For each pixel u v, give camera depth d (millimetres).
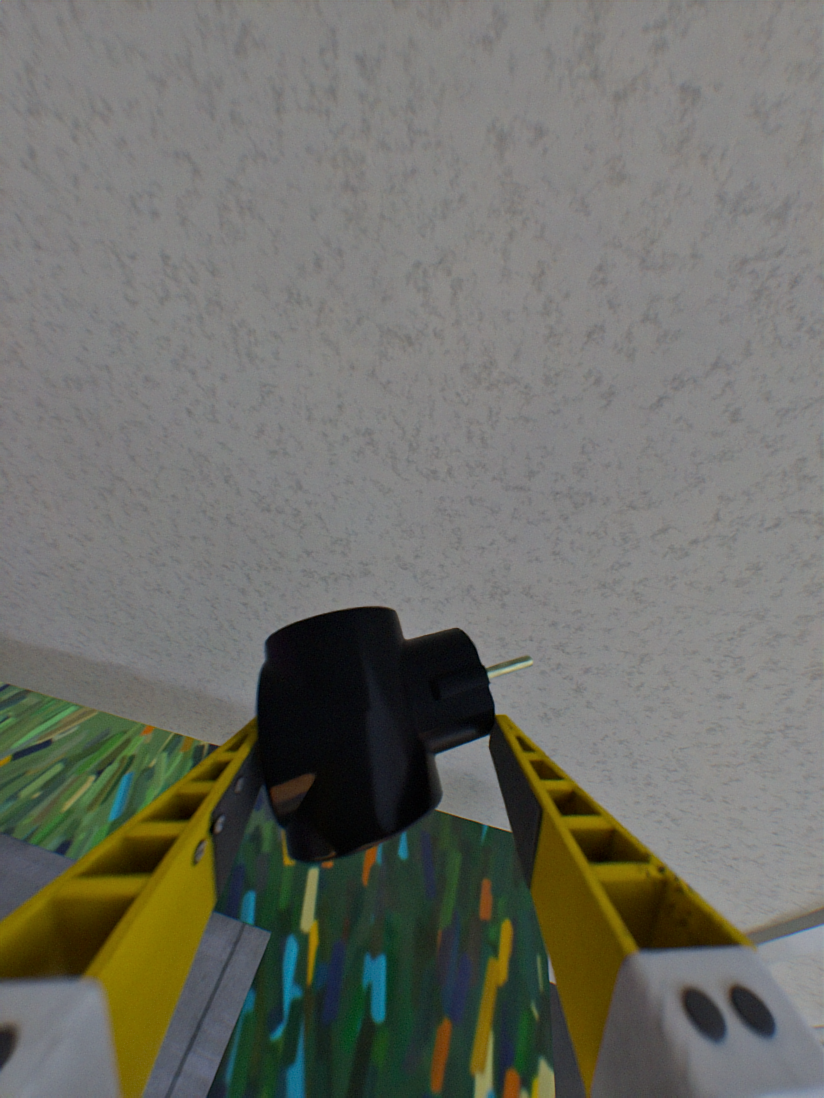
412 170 156
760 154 130
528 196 151
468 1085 246
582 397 185
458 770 425
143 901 53
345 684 97
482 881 334
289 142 161
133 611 421
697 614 235
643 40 123
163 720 585
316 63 146
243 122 161
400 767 93
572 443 198
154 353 234
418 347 192
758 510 193
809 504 185
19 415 296
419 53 138
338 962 287
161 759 399
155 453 281
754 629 230
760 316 152
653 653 261
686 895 59
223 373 230
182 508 306
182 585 367
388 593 297
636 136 135
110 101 170
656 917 64
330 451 240
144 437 275
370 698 97
